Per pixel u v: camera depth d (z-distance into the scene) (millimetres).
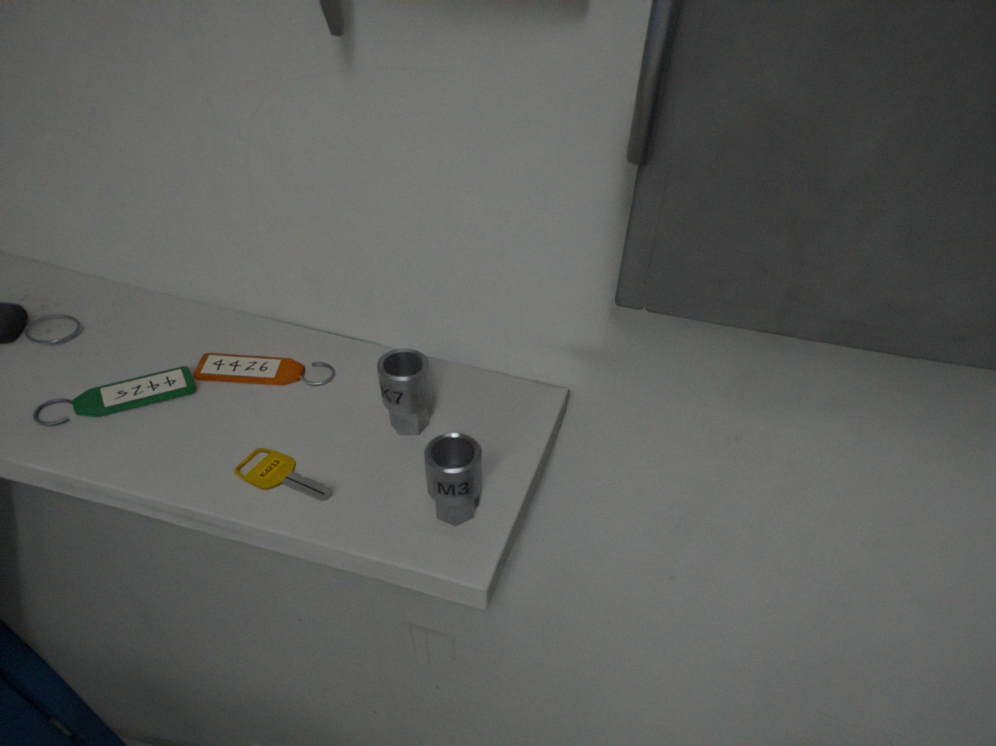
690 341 362
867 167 223
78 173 410
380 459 366
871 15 201
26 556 837
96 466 357
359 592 667
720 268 258
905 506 398
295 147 354
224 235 407
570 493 474
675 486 439
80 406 380
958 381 338
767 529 442
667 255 260
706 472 423
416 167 341
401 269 385
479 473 318
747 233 247
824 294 254
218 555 697
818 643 509
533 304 375
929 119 212
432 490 321
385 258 383
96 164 402
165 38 339
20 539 806
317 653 800
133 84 361
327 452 368
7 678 1080
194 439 371
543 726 756
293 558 657
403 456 367
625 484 451
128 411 384
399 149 338
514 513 344
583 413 419
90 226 435
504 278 369
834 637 499
